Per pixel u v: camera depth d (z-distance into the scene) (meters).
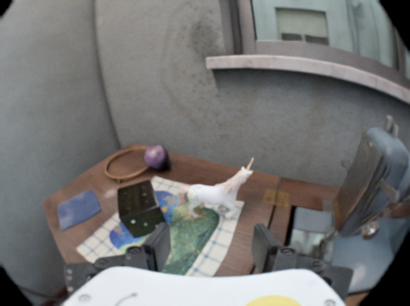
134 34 0.449
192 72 0.417
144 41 0.444
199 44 0.365
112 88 0.653
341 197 0.128
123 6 0.407
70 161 0.592
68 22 0.399
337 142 0.281
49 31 0.338
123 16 0.431
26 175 0.382
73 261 0.172
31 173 0.407
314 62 0.224
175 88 0.472
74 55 0.500
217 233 0.246
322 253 0.158
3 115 0.259
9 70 0.234
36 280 0.254
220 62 0.335
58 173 0.536
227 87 0.386
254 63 0.297
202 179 0.386
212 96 0.421
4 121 0.268
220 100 0.414
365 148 0.093
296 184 0.317
